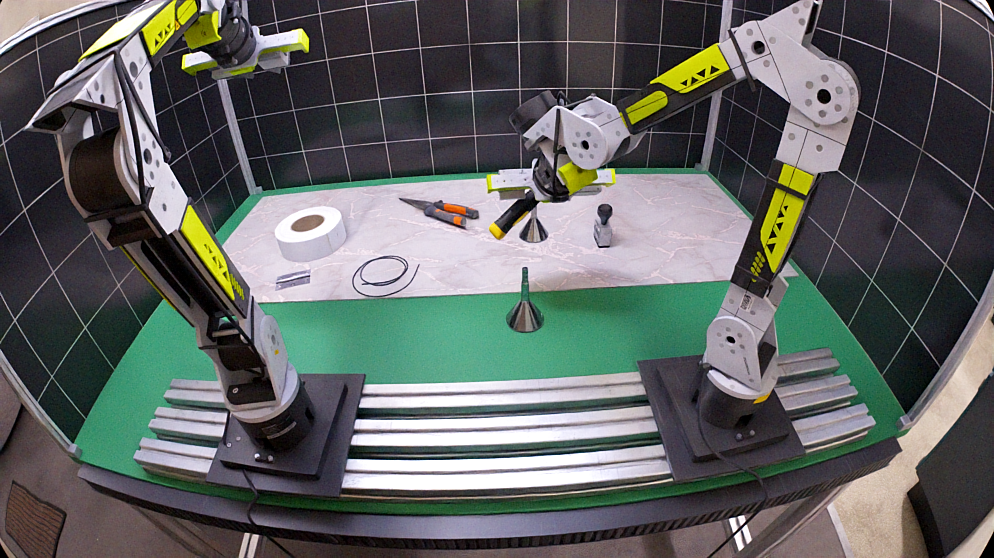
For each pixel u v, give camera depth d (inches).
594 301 29.71
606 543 45.18
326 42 38.65
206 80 37.14
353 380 22.50
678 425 19.04
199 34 14.77
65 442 18.05
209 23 14.57
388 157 46.64
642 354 25.51
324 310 30.08
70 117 7.86
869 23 18.83
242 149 44.61
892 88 18.54
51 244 19.23
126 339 26.74
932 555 29.13
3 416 46.37
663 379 20.89
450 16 37.90
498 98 43.09
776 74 10.80
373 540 18.00
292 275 33.50
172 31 10.27
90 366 22.41
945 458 33.56
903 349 19.74
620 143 16.74
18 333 15.70
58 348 19.41
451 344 27.02
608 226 33.94
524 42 39.64
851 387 19.71
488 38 39.34
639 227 37.16
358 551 45.17
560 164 19.84
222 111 40.79
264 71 39.80
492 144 46.15
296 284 32.44
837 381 20.24
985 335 59.76
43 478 44.25
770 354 17.11
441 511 18.26
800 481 17.50
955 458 31.40
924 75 15.32
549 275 32.12
